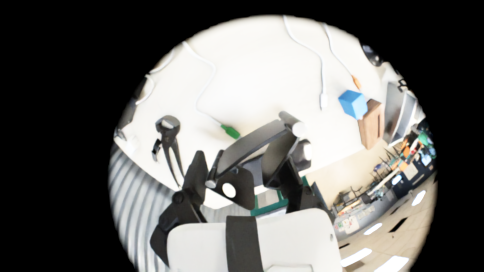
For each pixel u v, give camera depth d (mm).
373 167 2331
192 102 61
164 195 162
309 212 50
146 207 87
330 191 2932
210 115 85
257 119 107
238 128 111
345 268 1405
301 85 74
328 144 159
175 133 74
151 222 88
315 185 1716
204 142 112
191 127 86
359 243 2581
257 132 73
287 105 97
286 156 65
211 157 136
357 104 66
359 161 1802
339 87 70
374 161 1985
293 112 105
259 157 151
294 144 58
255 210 420
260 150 149
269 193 1126
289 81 70
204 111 78
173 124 61
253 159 154
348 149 177
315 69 54
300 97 88
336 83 65
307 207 69
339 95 80
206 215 297
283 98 88
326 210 84
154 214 107
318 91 80
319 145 159
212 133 105
